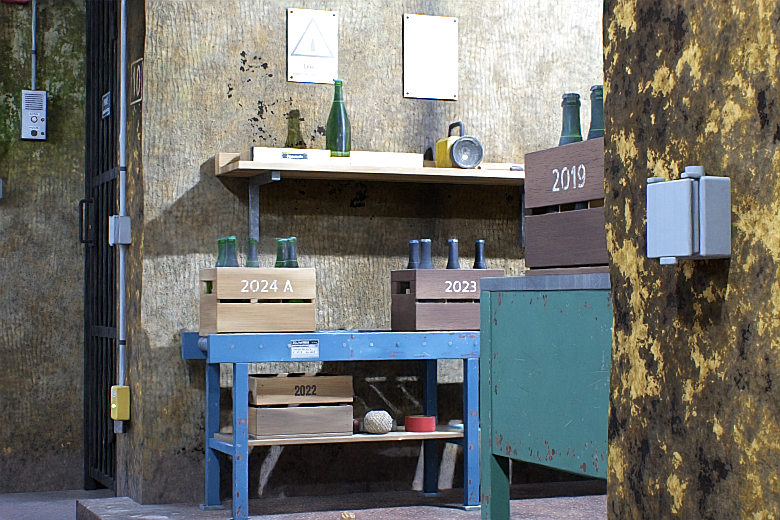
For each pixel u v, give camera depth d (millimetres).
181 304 4742
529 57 5265
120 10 5058
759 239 1585
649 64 1799
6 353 5596
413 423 4587
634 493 1828
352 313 4966
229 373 4795
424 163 5024
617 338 1880
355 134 4995
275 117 4886
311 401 4428
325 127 4953
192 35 4789
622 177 1861
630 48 1844
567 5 5328
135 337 4765
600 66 5375
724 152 1648
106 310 5390
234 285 4350
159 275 4722
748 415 1601
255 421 4365
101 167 5497
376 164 4742
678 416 1731
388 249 5026
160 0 4756
